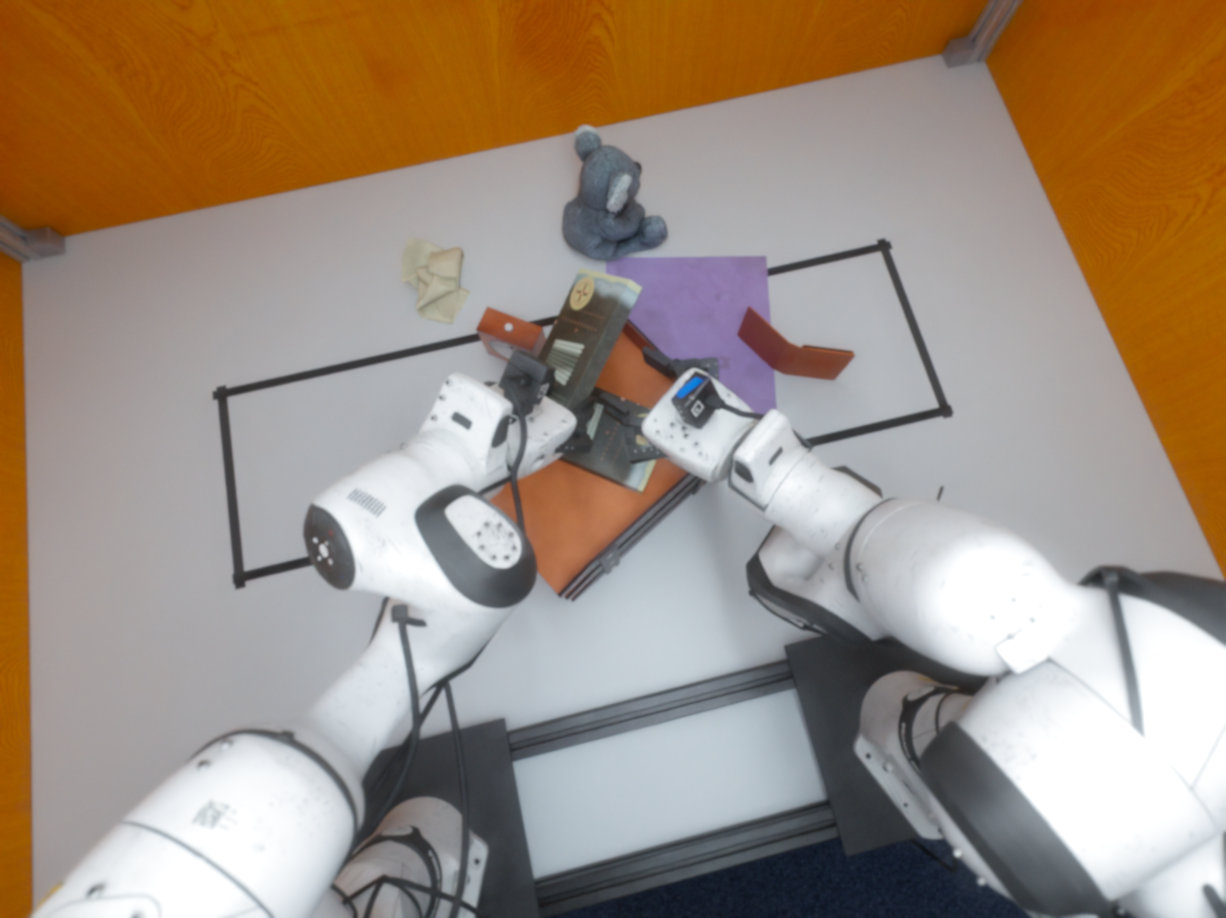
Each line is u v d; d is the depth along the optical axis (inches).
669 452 27.81
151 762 38.83
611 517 34.15
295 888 12.86
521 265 46.76
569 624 40.64
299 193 48.28
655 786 38.37
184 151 42.94
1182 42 36.16
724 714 39.32
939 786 14.30
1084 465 42.98
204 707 39.56
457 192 48.25
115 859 11.85
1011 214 47.57
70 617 40.90
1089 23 41.40
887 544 18.02
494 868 35.73
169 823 12.35
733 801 38.15
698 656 40.14
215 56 37.37
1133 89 39.54
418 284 45.93
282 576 41.45
